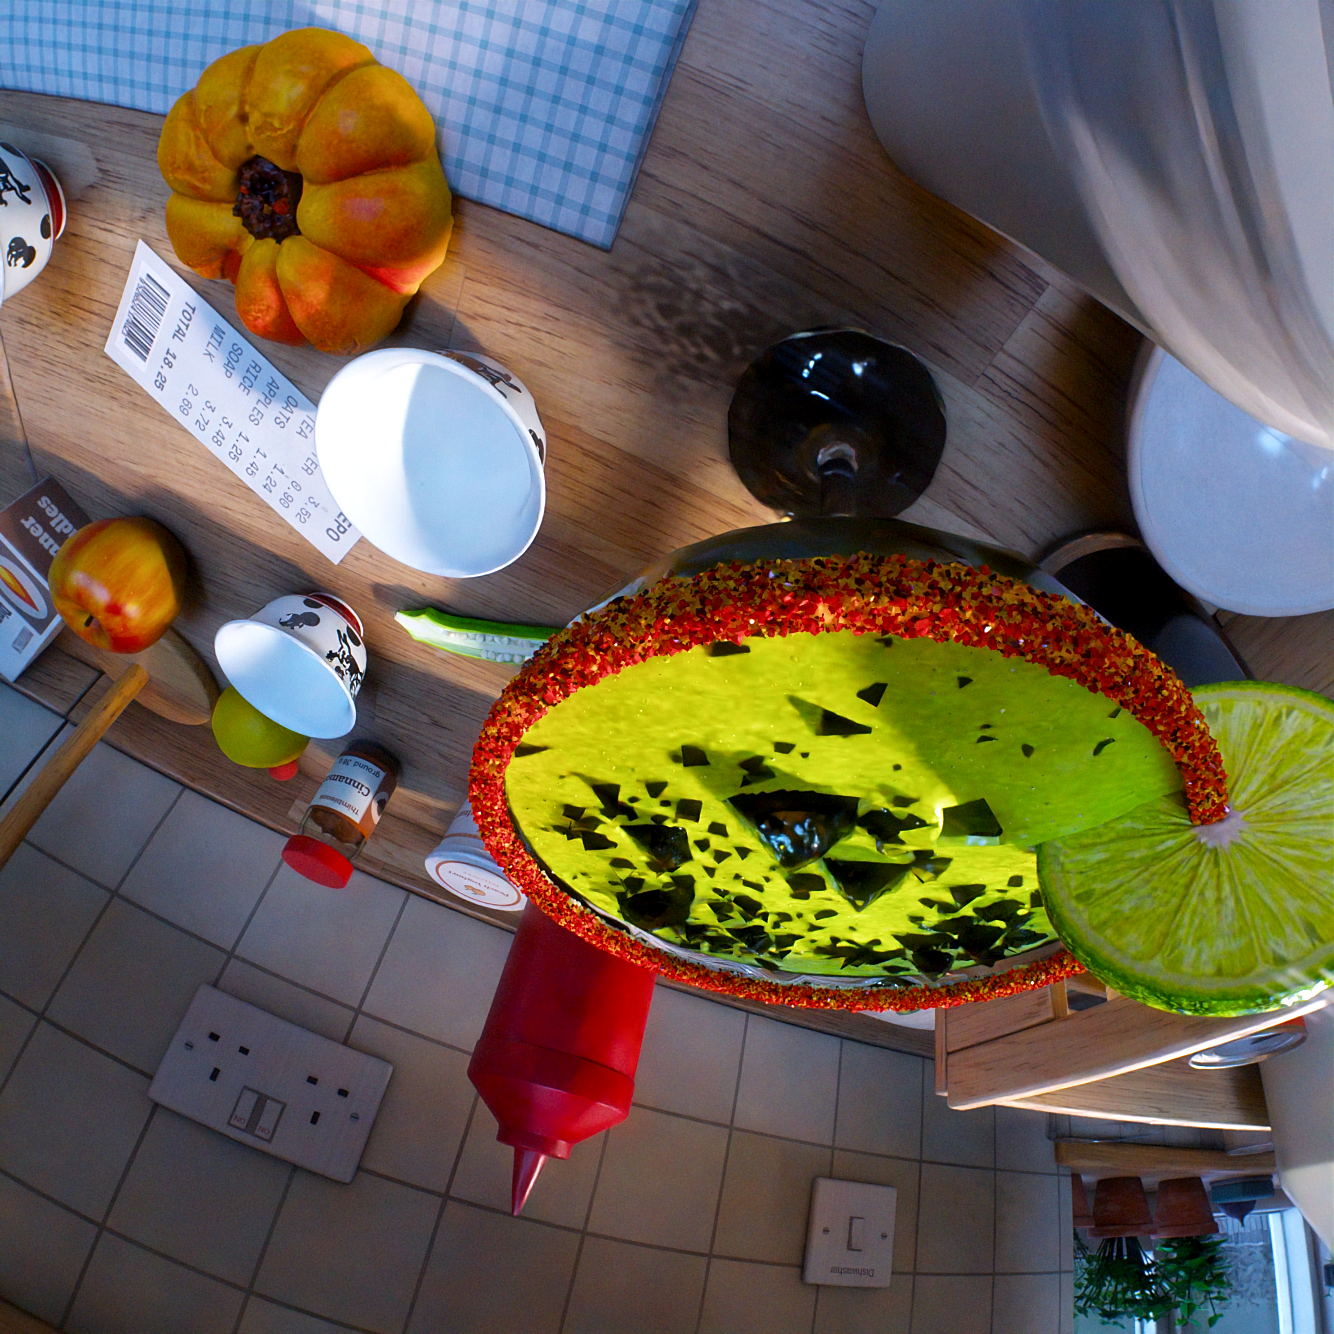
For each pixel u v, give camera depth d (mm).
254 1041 358
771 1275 394
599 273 192
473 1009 442
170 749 442
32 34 127
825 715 79
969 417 202
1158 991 64
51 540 295
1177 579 163
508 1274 339
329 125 133
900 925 119
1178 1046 175
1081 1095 292
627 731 89
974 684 71
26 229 161
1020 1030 249
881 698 76
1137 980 67
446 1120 387
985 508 225
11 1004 298
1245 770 71
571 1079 253
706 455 234
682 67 143
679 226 177
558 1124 252
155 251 197
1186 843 72
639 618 68
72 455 283
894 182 155
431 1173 362
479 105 154
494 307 205
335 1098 360
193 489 288
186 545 319
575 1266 357
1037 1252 468
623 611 71
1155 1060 184
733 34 134
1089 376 181
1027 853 89
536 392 227
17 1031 291
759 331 196
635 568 278
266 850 443
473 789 96
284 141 137
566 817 111
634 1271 368
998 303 173
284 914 423
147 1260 255
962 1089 262
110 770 417
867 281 178
